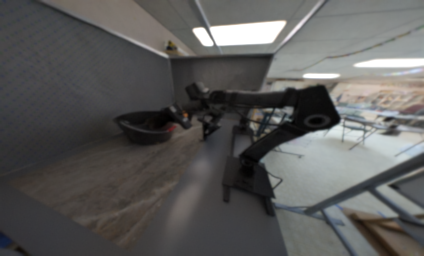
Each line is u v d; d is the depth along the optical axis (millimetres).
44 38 400
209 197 342
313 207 782
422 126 3484
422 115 3330
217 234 256
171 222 274
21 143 405
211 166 478
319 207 748
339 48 1687
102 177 394
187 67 1045
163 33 1333
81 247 225
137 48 740
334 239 762
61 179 378
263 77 908
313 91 183
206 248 233
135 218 278
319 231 802
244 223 280
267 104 244
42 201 306
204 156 546
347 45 1571
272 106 233
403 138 2732
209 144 665
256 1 876
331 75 4136
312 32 1281
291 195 1071
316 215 838
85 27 490
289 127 239
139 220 275
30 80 395
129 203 313
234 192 363
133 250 225
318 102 186
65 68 463
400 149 2109
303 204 991
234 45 1775
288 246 716
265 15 1034
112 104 679
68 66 470
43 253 215
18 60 366
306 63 2633
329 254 689
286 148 1960
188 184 384
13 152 396
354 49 1694
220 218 288
